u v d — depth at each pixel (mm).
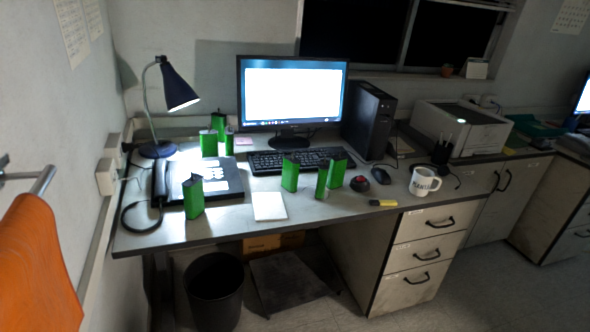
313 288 1607
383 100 1275
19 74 475
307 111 1405
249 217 997
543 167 1833
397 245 1283
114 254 817
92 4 931
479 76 1941
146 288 1418
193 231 915
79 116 729
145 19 1198
